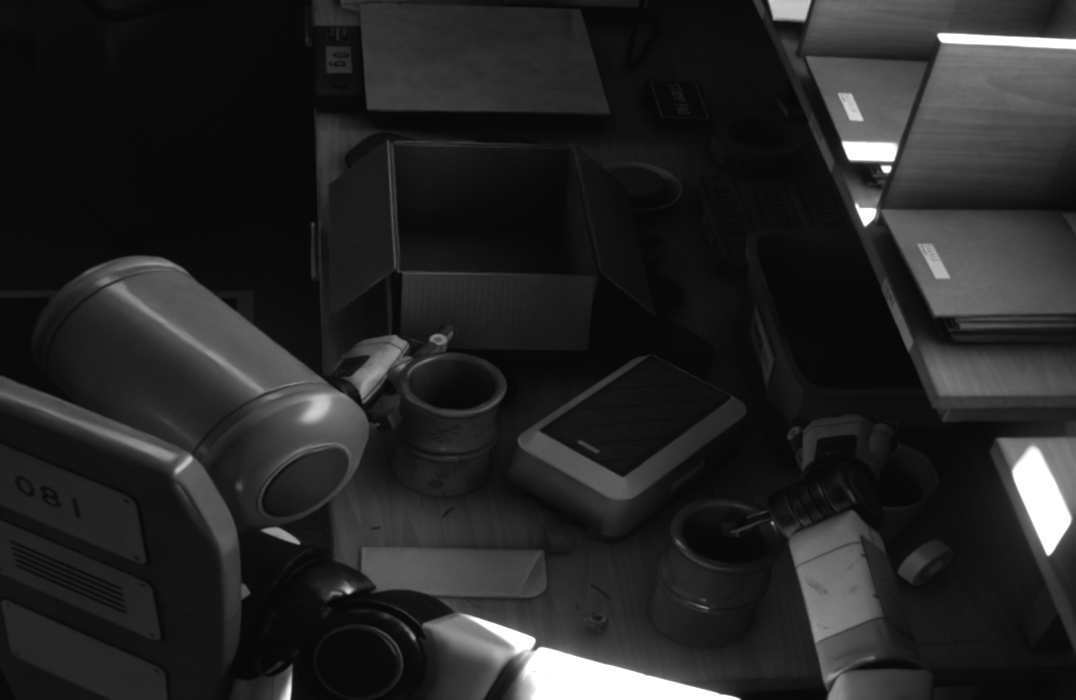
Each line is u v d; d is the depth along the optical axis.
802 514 1.400
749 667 1.601
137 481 1.046
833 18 1.650
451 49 2.329
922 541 1.748
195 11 3.020
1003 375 1.335
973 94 1.367
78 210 3.427
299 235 3.425
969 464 1.843
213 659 1.199
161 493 1.045
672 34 2.500
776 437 1.811
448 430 1.661
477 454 1.699
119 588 1.171
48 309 1.196
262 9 3.104
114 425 1.054
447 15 2.400
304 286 3.303
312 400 1.124
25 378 3.029
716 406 1.752
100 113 3.142
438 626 1.207
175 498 1.044
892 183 1.438
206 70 3.136
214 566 1.093
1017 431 1.845
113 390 1.158
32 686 1.356
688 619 1.589
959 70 1.346
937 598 1.688
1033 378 1.335
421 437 1.677
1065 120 1.397
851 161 1.501
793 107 2.342
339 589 1.231
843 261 1.940
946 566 1.723
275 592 1.226
